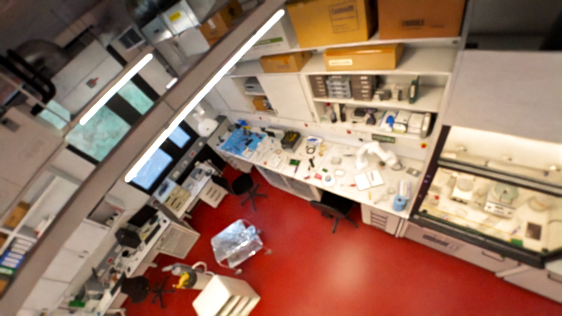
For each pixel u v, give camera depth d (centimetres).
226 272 351.7
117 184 338.8
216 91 322.7
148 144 69.1
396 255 256.5
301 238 328.0
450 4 88.7
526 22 91.7
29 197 248.4
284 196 387.8
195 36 281.0
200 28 213.3
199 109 333.9
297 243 326.2
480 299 192.0
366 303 242.1
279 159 314.8
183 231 390.2
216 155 484.0
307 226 334.8
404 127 179.0
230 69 261.2
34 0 106.4
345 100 192.4
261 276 321.2
